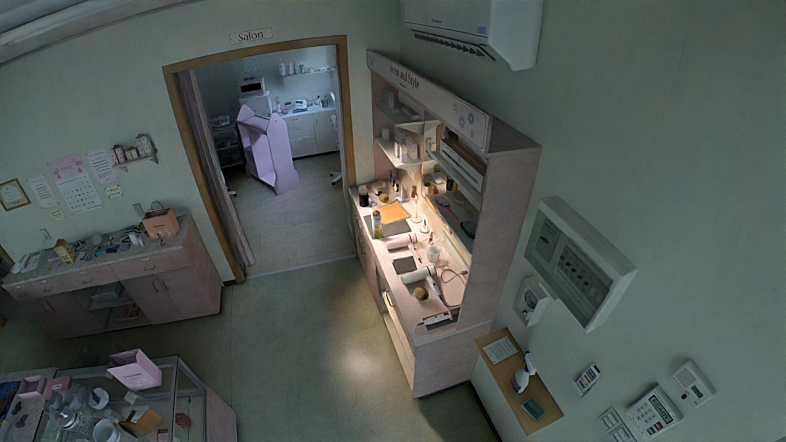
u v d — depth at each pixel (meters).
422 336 1.616
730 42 0.400
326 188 4.385
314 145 4.983
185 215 2.387
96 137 1.761
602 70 0.752
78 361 2.054
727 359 0.505
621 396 0.856
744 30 0.364
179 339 2.421
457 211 1.619
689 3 0.451
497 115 1.312
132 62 1.608
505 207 1.203
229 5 1.660
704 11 0.427
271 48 1.919
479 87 1.388
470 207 1.647
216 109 4.486
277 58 4.377
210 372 2.208
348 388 2.195
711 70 0.460
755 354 0.437
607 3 0.655
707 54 0.457
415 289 1.831
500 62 1.022
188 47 1.715
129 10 1.186
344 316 2.726
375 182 2.827
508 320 1.548
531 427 1.142
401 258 2.076
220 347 2.404
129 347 2.277
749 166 0.432
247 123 4.069
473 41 0.997
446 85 1.685
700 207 0.564
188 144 2.084
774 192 0.388
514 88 1.157
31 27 0.451
